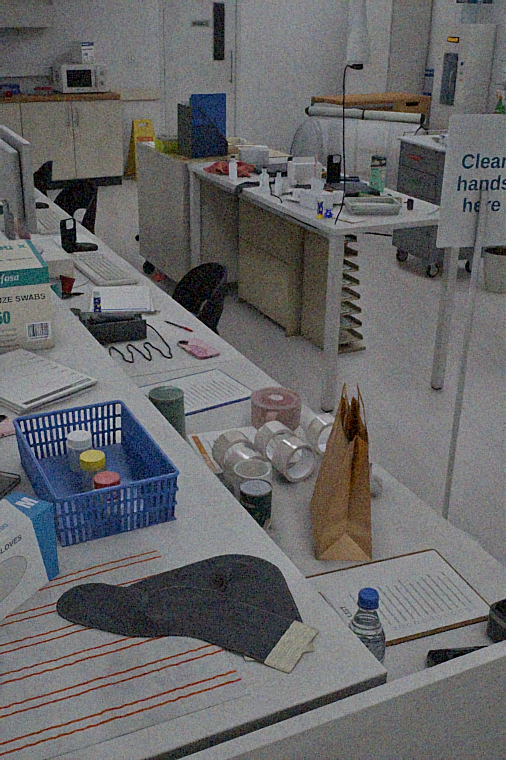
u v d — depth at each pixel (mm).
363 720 1058
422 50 8867
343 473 1677
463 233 2705
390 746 1102
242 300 5654
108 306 3090
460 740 1166
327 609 1216
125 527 1377
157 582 1259
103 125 8676
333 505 1700
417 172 6138
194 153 5355
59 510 1430
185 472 1556
